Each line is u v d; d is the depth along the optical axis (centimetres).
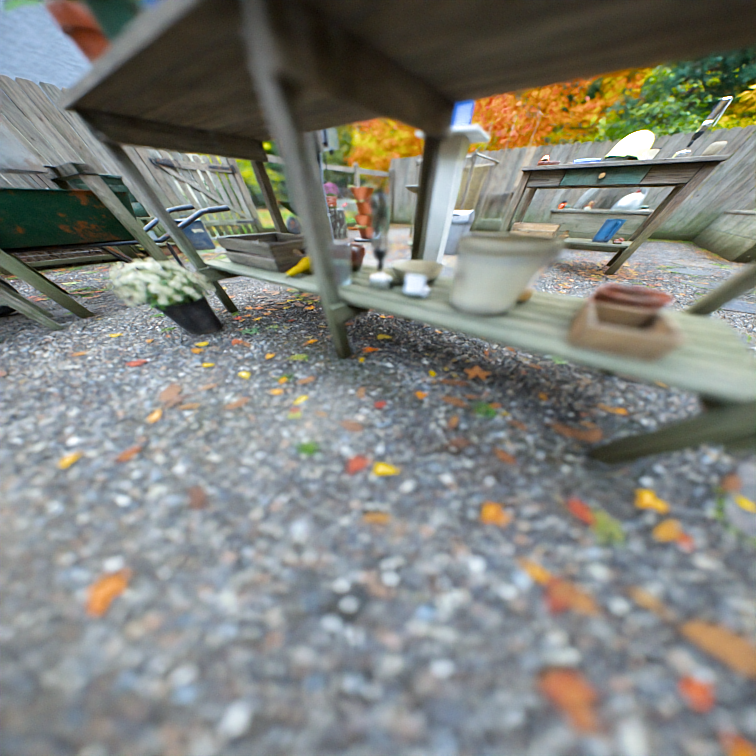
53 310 120.0
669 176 139.8
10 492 45.1
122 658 28.9
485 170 331.6
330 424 59.6
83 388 70.9
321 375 76.4
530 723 25.6
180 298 78.6
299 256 86.3
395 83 40.5
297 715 25.9
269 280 78.7
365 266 94.9
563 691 26.8
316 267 53.8
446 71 40.8
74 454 51.4
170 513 42.5
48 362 81.8
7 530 40.2
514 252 38.7
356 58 34.2
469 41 33.2
